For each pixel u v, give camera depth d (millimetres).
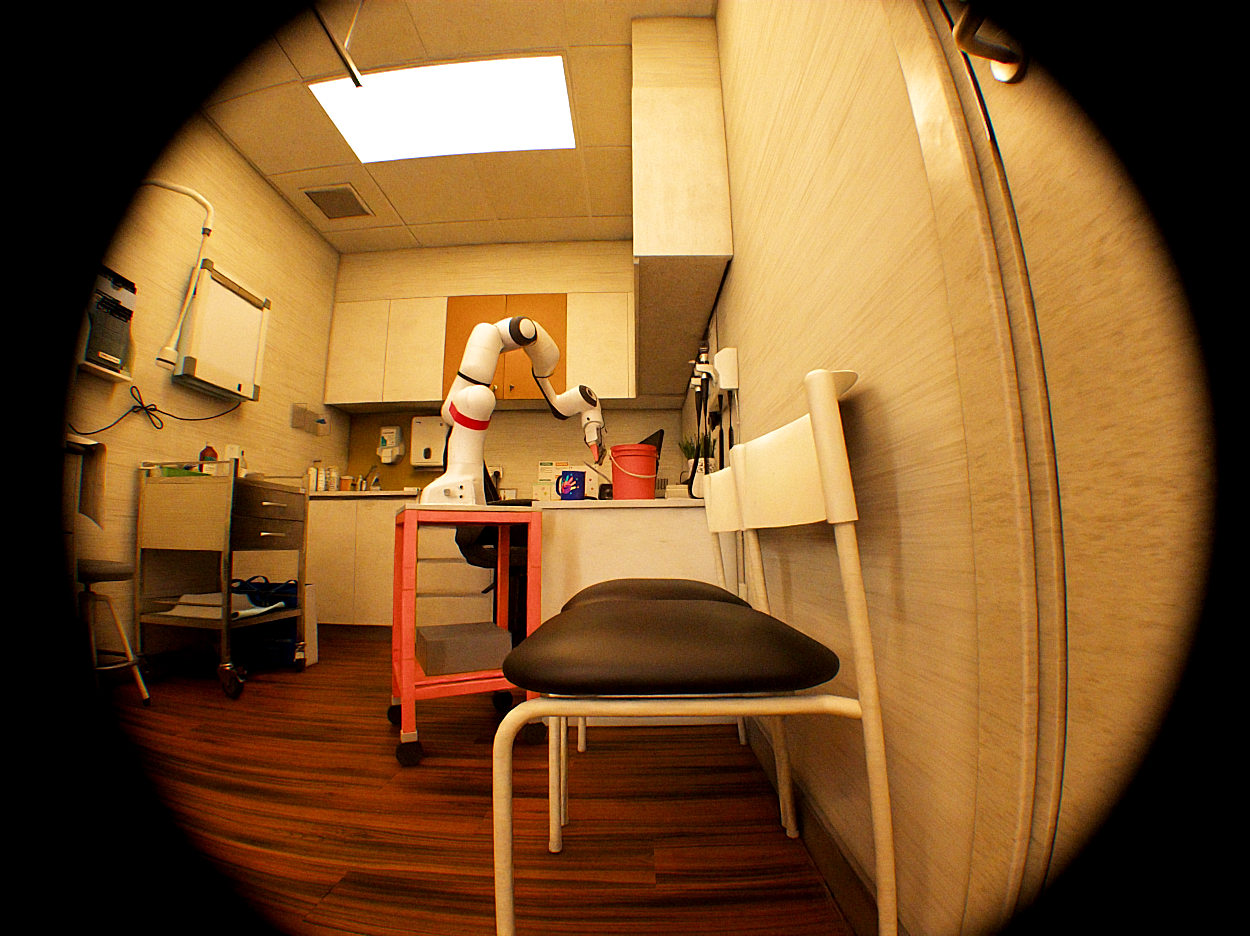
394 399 3205
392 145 2372
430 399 3205
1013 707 381
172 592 1977
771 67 1079
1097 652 319
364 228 3078
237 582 2346
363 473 3499
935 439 534
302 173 2503
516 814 1035
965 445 481
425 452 3514
